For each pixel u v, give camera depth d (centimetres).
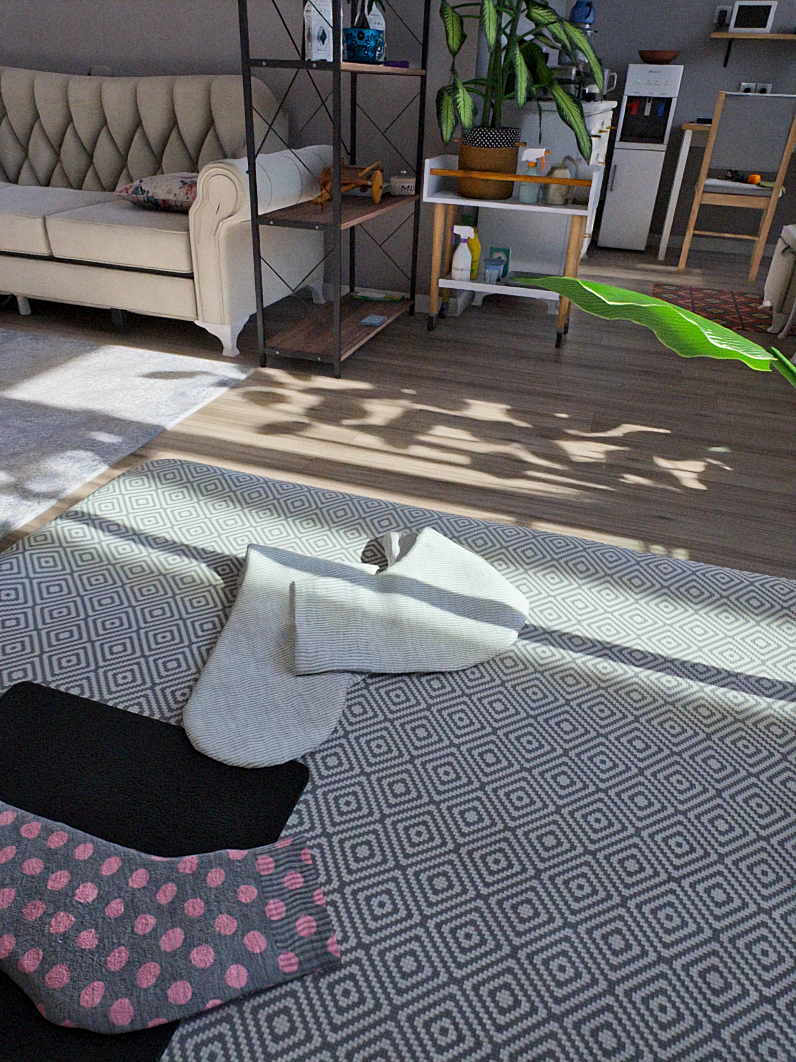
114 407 224.6
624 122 454.3
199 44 309.6
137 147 315.4
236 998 27.5
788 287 316.3
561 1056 26.3
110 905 29.3
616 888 31.9
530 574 51.6
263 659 43.1
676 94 428.9
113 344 279.0
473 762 37.5
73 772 35.5
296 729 38.3
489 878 32.0
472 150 273.8
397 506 58.0
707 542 171.9
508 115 306.5
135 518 55.6
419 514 57.1
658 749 38.7
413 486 190.2
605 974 28.7
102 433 208.3
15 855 30.9
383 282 335.2
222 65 310.8
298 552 50.8
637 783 36.8
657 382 265.8
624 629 47.2
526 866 32.6
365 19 238.7
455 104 236.2
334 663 42.1
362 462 201.0
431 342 296.5
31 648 43.6
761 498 191.9
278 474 193.1
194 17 304.9
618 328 324.4
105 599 47.8
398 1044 26.4
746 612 48.7
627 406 244.3
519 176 270.0
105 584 49.1
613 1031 27.0
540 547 53.6
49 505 174.1
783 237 335.6
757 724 40.5
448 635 45.3
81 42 324.9
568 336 311.0
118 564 51.1
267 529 55.8
